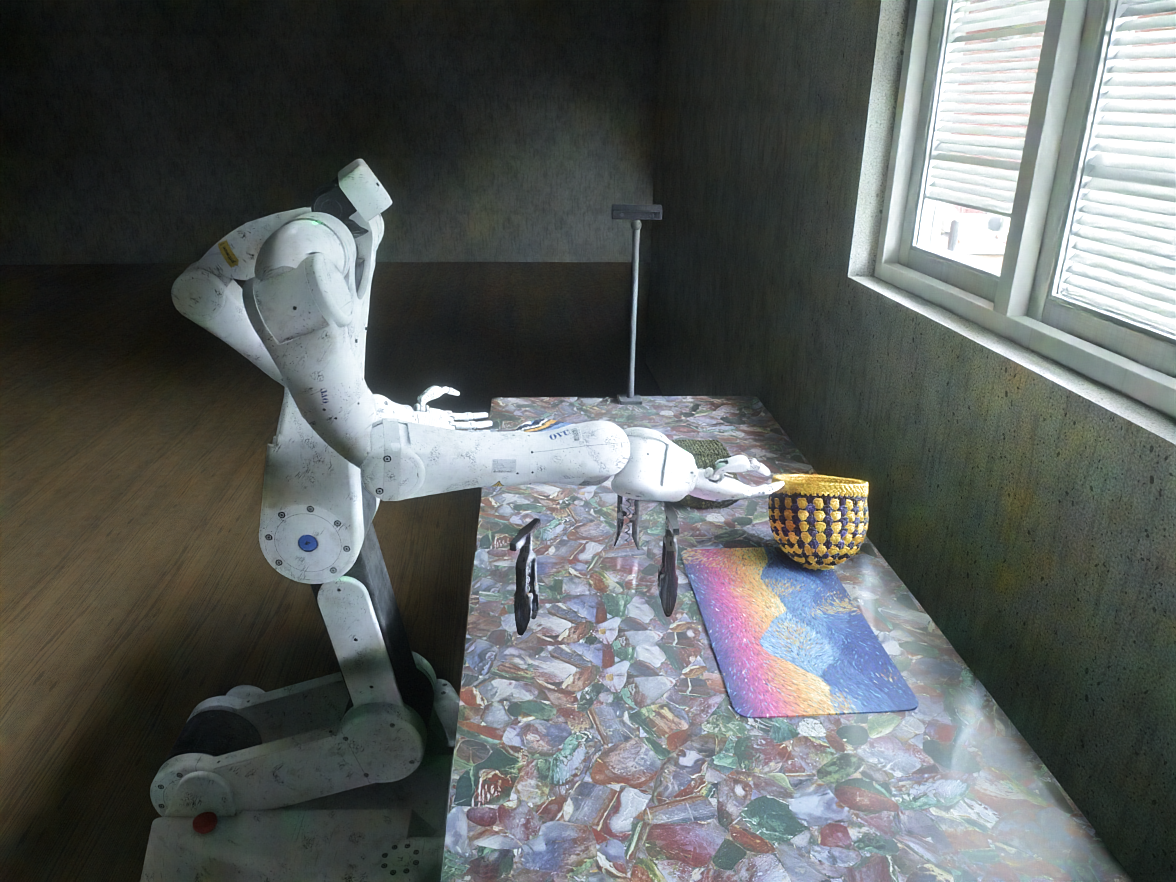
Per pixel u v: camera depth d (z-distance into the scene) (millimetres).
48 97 7865
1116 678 1246
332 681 1612
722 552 1503
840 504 1367
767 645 1244
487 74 8211
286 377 1051
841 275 2266
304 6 7818
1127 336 1368
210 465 3831
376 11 7899
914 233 2098
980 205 1834
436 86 8203
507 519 1612
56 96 7870
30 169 8083
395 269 8402
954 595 1715
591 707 1113
